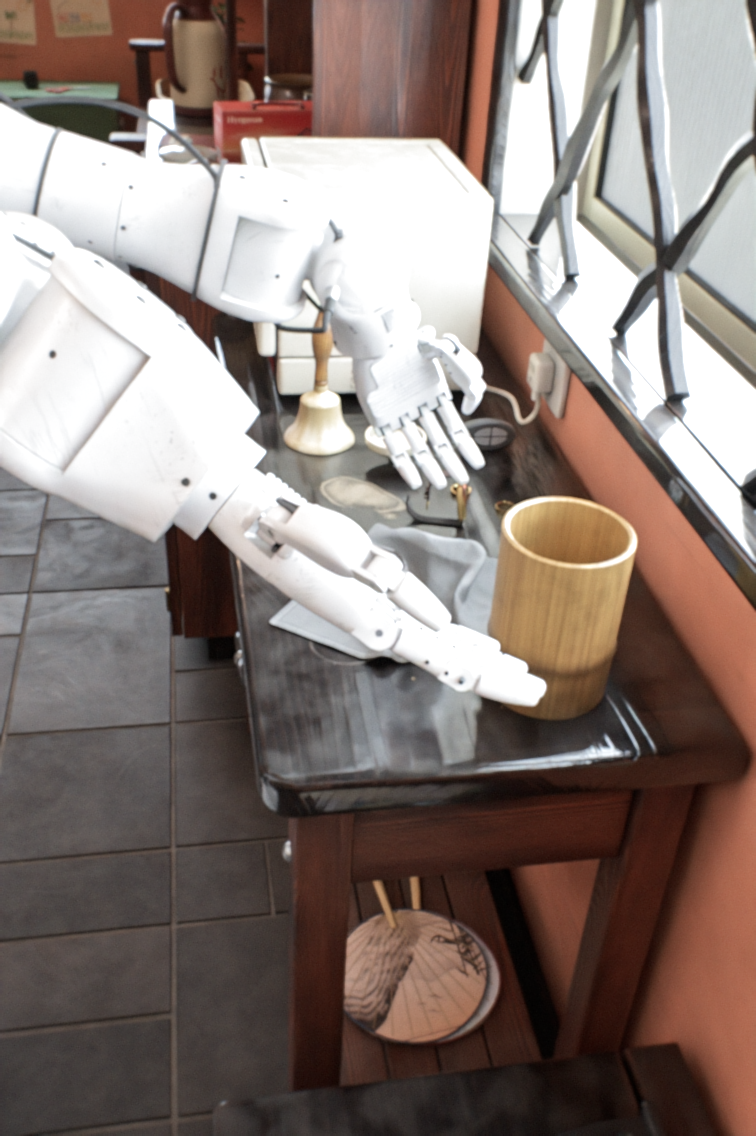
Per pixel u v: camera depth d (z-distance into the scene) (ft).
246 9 16.149
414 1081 3.147
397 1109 3.074
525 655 2.783
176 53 7.426
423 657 1.635
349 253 2.695
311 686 2.943
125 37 16.097
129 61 16.284
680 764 2.811
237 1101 3.073
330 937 3.155
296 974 3.229
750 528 2.668
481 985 4.322
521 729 2.838
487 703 2.919
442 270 4.204
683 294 3.999
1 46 15.901
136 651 7.086
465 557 3.296
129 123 16.764
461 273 4.223
